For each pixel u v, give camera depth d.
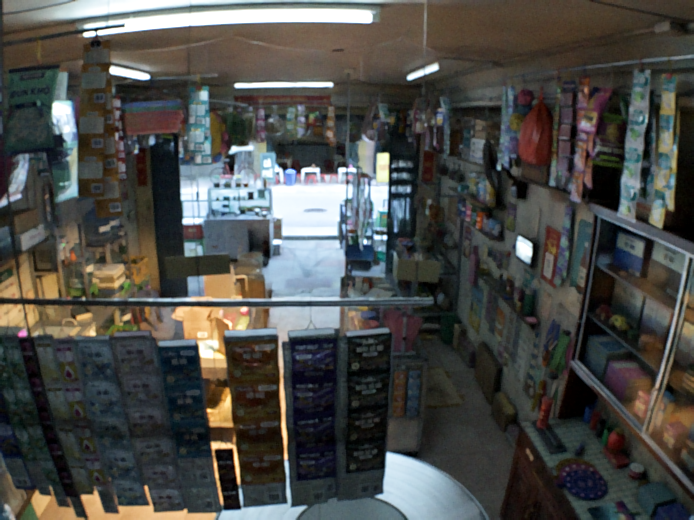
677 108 1.426
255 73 4.635
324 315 6.447
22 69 1.180
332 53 3.207
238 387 0.990
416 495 2.191
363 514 2.226
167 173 6.502
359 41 2.664
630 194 1.737
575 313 3.038
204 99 2.608
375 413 1.040
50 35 1.197
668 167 1.510
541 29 1.940
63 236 3.967
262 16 1.719
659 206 1.581
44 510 2.805
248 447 1.033
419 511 2.085
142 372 0.978
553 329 3.255
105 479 1.063
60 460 1.034
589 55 2.165
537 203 3.607
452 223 5.978
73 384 0.977
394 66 3.950
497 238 4.307
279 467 1.064
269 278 7.853
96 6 1.482
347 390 1.012
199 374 0.986
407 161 6.721
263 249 8.698
